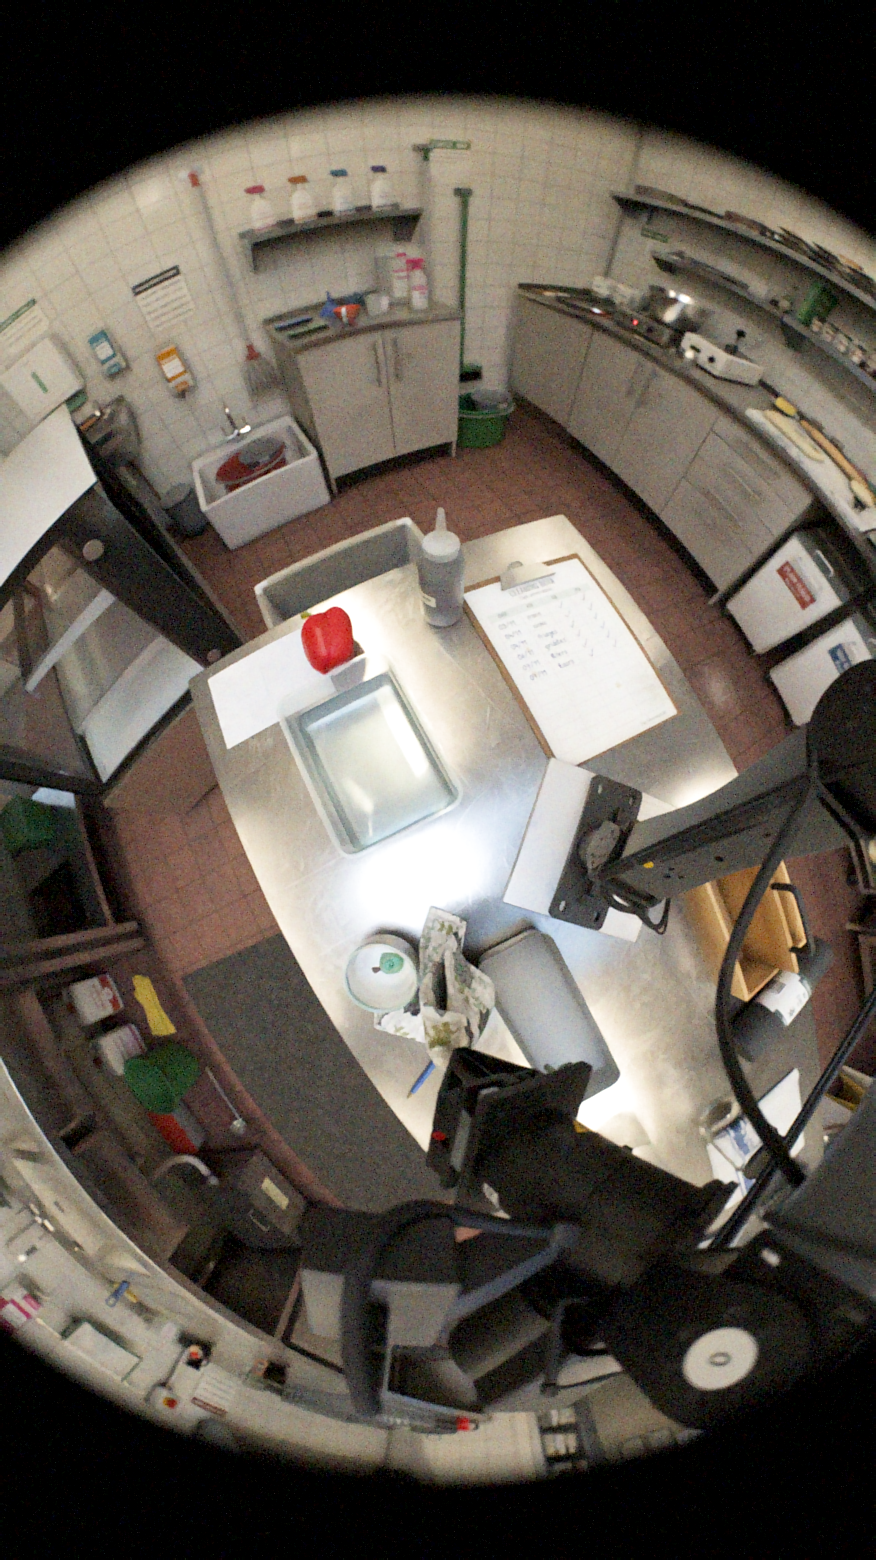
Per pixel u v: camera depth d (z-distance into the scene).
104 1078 1.044
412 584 0.545
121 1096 1.063
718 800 0.222
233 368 0.954
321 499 1.565
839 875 1.353
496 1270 0.063
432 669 0.525
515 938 0.456
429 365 1.037
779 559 1.032
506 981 0.465
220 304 0.581
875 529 0.629
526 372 1.425
